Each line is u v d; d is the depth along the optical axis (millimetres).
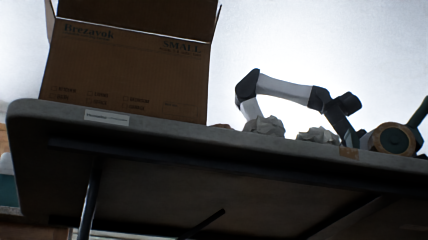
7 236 2347
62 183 1387
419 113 1422
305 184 1245
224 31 3674
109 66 1171
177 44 1239
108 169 1287
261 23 3580
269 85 1763
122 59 1187
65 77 1134
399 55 3854
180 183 1355
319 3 3378
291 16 3503
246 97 1723
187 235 1412
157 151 1158
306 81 4216
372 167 1221
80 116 1077
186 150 1170
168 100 1168
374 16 3473
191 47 1245
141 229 1690
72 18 1201
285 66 4035
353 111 1724
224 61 4004
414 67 3985
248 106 1724
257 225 1664
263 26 3608
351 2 3358
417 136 1397
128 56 1194
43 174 1333
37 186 1414
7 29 3743
